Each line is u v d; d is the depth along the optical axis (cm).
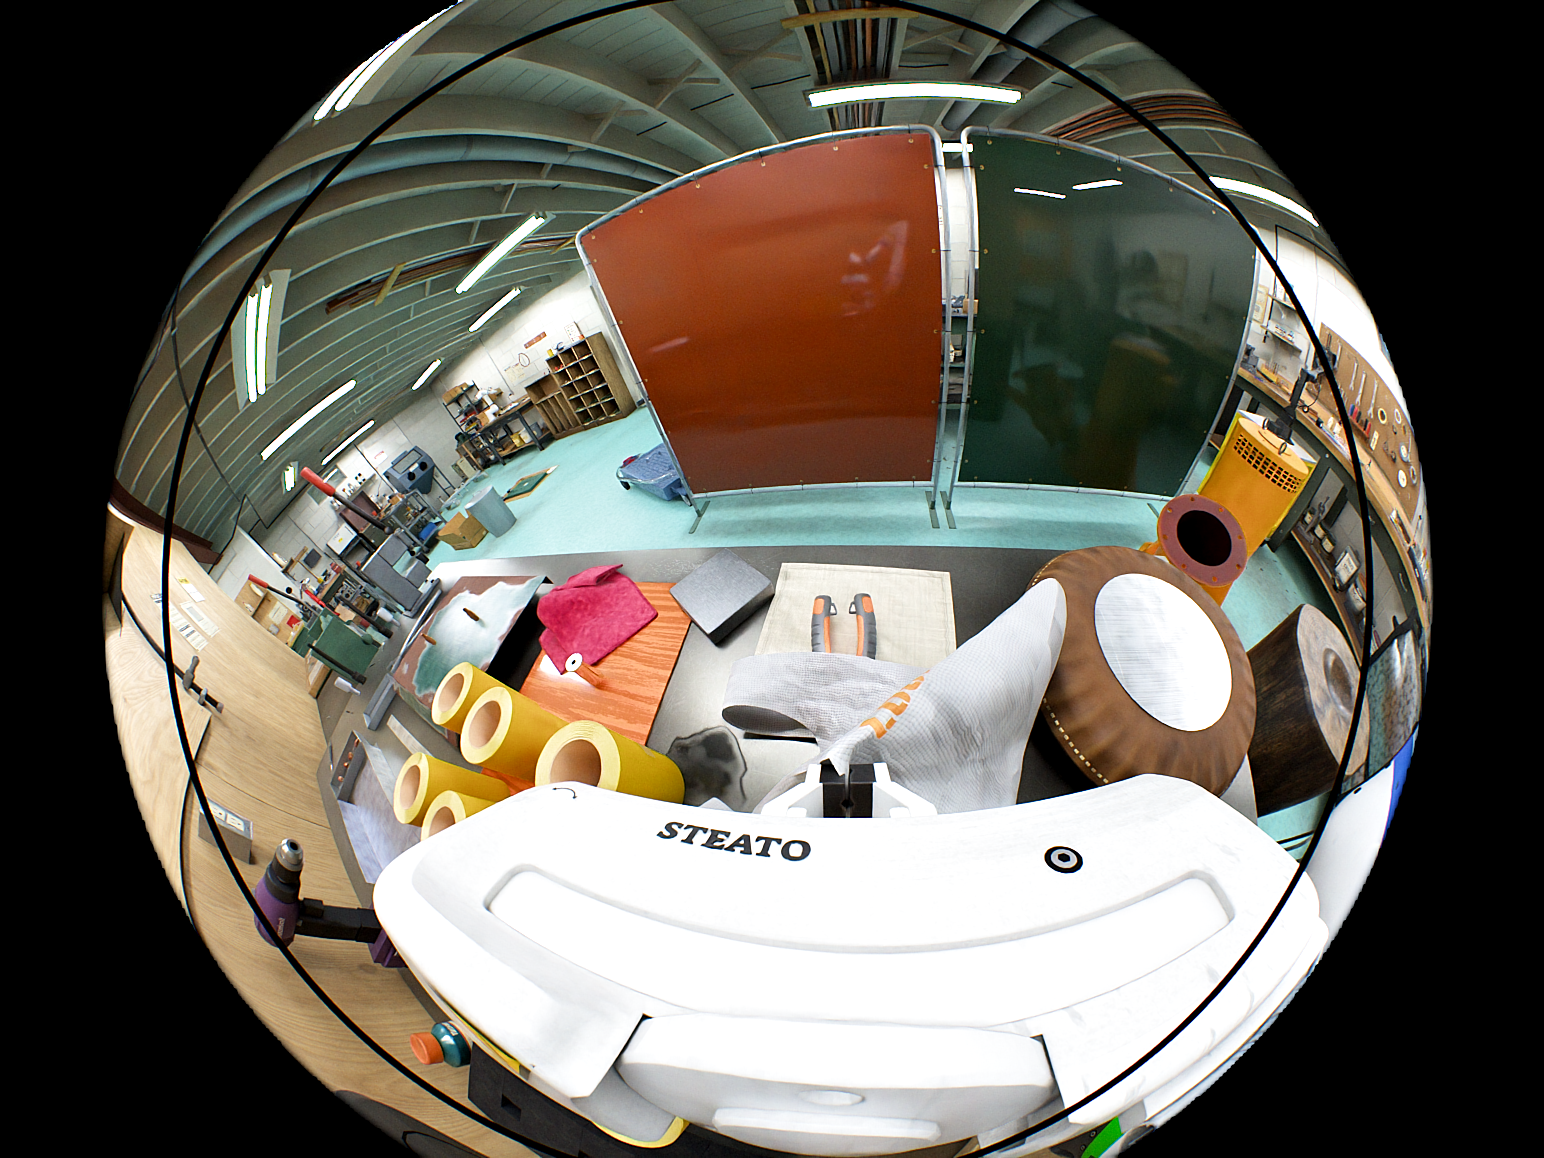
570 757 21.7
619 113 61.5
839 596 38.3
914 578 37.3
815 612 34.3
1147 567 23.0
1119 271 52.9
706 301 108.1
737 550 47.9
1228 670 14.0
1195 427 77.1
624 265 96.9
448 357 372.1
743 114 98.3
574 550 229.7
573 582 45.4
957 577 35.9
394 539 62.0
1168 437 88.5
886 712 12.8
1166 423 84.7
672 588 41.6
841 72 55.6
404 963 13.0
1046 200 46.9
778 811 8.7
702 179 68.3
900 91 54.0
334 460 301.6
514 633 49.0
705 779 28.3
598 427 462.9
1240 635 69.6
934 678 14.3
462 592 55.6
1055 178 38.9
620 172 118.9
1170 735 14.3
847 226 77.0
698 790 27.8
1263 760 17.5
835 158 57.7
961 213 190.1
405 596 66.0
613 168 110.5
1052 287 70.4
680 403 149.8
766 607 39.9
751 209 76.8
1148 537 118.0
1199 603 18.6
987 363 102.7
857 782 10.2
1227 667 14.2
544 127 48.2
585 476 327.2
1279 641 20.3
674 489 216.7
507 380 444.3
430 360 302.3
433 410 477.8
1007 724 16.1
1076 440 112.1
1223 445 84.8
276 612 138.4
